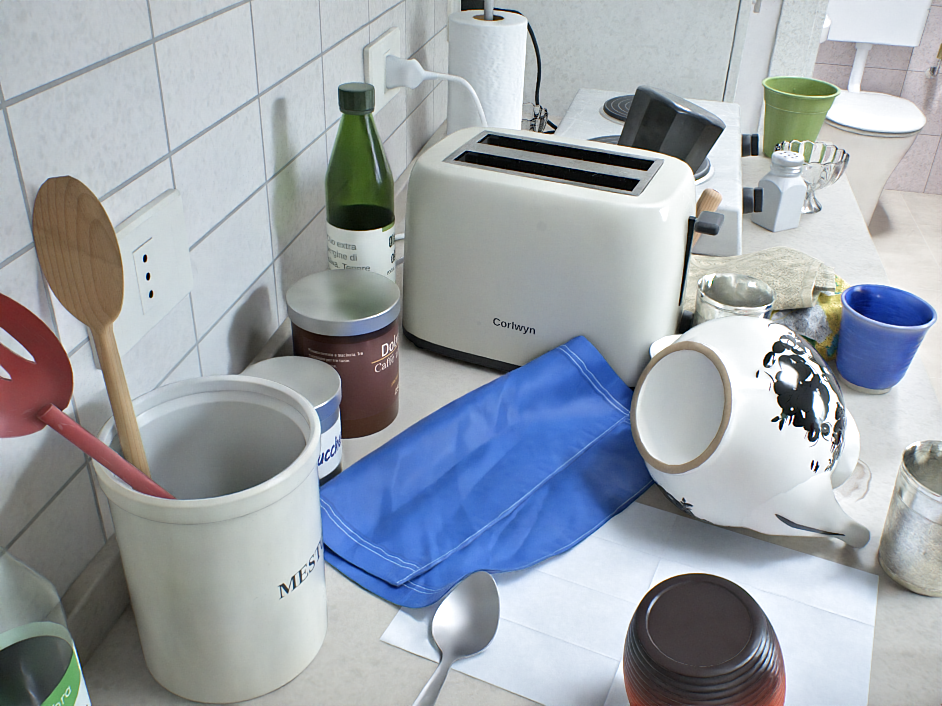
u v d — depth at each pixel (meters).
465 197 0.804
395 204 1.144
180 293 0.641
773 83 1.449
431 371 0.878
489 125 1.179
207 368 0.720
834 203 1.292
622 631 0.609
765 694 0.467
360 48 0.980
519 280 0.818
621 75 1.570
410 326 0.903
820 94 1.441
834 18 3.496
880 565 0.670
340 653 0.586
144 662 0.575
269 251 0.811
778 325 0.662
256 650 0.533
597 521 0.698
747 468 0.620
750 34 1.845
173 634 0.521
